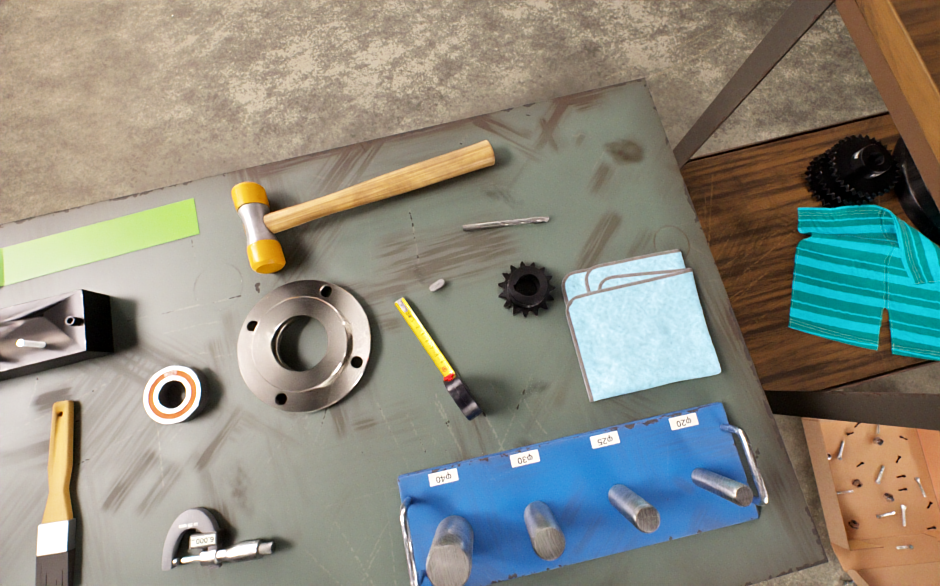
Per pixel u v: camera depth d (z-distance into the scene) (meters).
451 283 0.506
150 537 0.450
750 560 0.446
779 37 0.526
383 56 1.553
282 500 0.458
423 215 0.524
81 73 1.538
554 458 0.455
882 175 0.797
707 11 1.592
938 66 0.388
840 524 1.183
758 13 1.591
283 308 0.477
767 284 0.826
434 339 0.493
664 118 1.502
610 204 0.527
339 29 1.576
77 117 1.502
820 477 1.239
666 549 0.448
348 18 1.586
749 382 0.483
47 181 1.452
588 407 0.477
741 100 0.612
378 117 1.502
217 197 0.528
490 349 0.490
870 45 0.432
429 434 0.471
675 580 0.442
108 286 0.505
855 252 0.829
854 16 0.440
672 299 0.493
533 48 1.560
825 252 0.836
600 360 0.482
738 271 0.831
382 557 0.446
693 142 0.745
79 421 0.474
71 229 0.520
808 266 0.830
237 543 0.439
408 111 1.507
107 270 0.509
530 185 0.532
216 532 0.439
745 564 0.445
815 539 0.450
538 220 0.518
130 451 0.468
